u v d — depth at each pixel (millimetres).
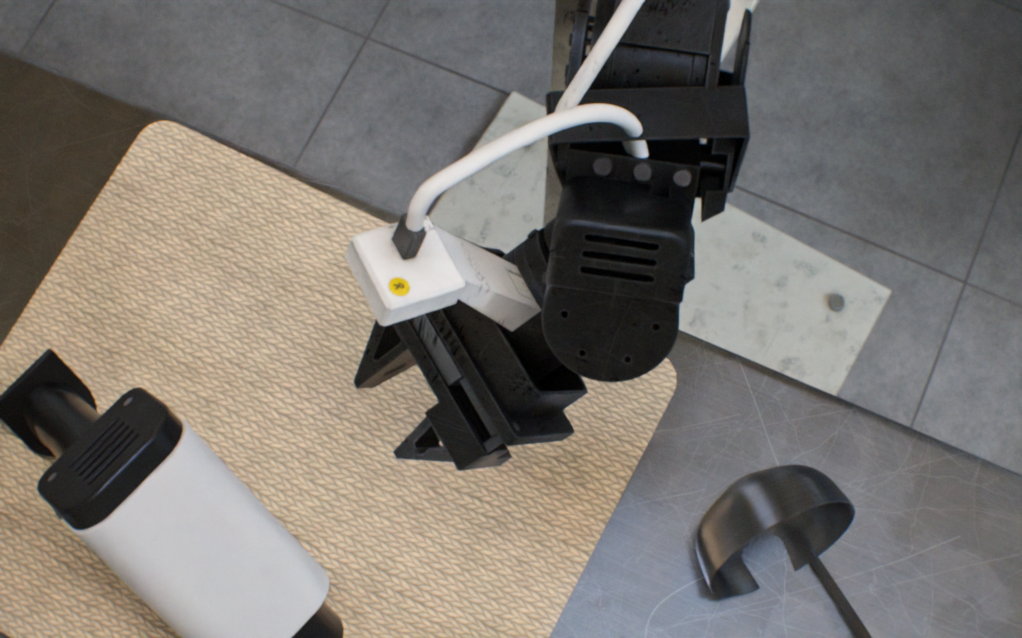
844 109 2042
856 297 1940
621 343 686
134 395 798
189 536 778
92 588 906
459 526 922
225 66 2051
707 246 1960
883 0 2100
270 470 932
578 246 661
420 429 773
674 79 692
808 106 2043
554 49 1213
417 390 950
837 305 1925
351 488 929
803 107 2042
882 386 1915
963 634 908
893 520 931
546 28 2076
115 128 1011
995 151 2026
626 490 935
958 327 1942
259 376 951
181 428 774
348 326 963
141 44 2061
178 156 1000
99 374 950
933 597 915
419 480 931
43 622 898
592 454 938
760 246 1961
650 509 931
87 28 2069
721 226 1969
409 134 2020
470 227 1964
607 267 664
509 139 627
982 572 921
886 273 1965
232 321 963
